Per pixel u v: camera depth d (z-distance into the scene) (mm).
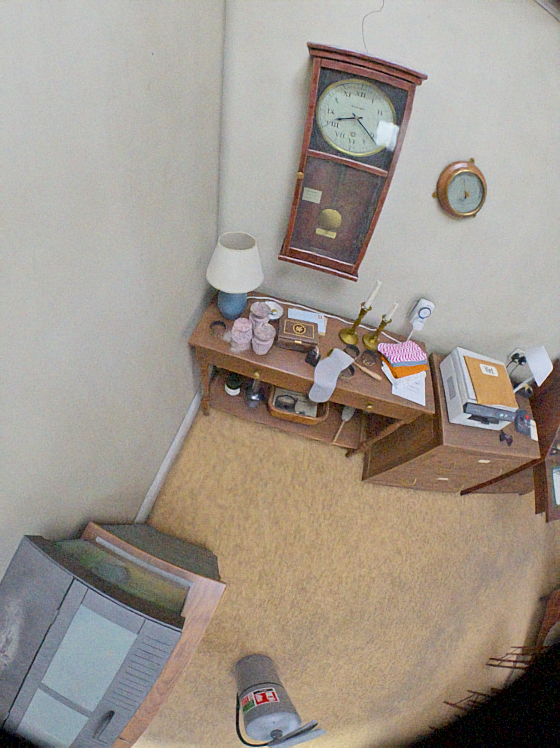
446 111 425
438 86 383
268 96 628
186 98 505
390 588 758
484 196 501
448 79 348
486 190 496
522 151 339
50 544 298
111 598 224
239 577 925
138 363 726
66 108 250
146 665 140
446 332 947
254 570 953
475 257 677
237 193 920
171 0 267
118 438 705
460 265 731
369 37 372
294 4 366
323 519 1138
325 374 901
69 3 133
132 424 781
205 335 1013
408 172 623
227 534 1099
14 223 258
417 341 1021
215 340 998
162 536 948
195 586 461
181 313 948
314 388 915
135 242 549
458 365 817
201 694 350
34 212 283
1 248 250
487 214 557
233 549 1040
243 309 1029
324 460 1389
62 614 180
